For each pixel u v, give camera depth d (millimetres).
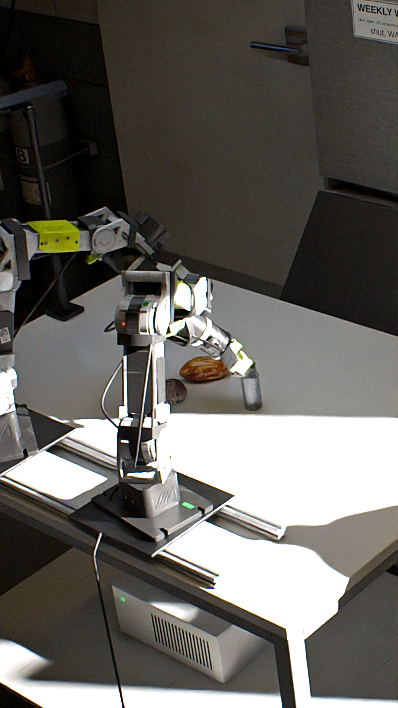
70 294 4981
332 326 3146
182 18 4247
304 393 2910
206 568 2402
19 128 4704
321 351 3054
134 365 2478
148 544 2458
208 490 2587
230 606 2358
